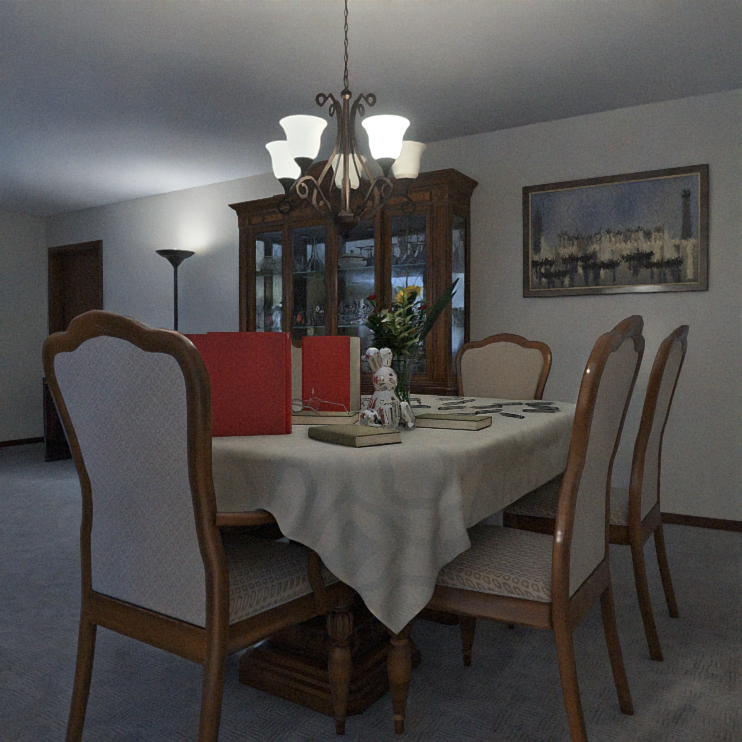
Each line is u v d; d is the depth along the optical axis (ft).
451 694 6.239
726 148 11.631
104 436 4.734
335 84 11.512
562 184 13.094
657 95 11.890
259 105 12.510
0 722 5.669
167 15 9.024
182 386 4.162
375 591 4.669
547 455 6.692
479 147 14.174
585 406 4.621
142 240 20.162
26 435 22.495
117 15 8.997
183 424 4.251
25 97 11.930
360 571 4.733
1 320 21.676
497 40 9.811
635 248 12.482
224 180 18.166
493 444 5.475
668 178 12.091
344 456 4.700
